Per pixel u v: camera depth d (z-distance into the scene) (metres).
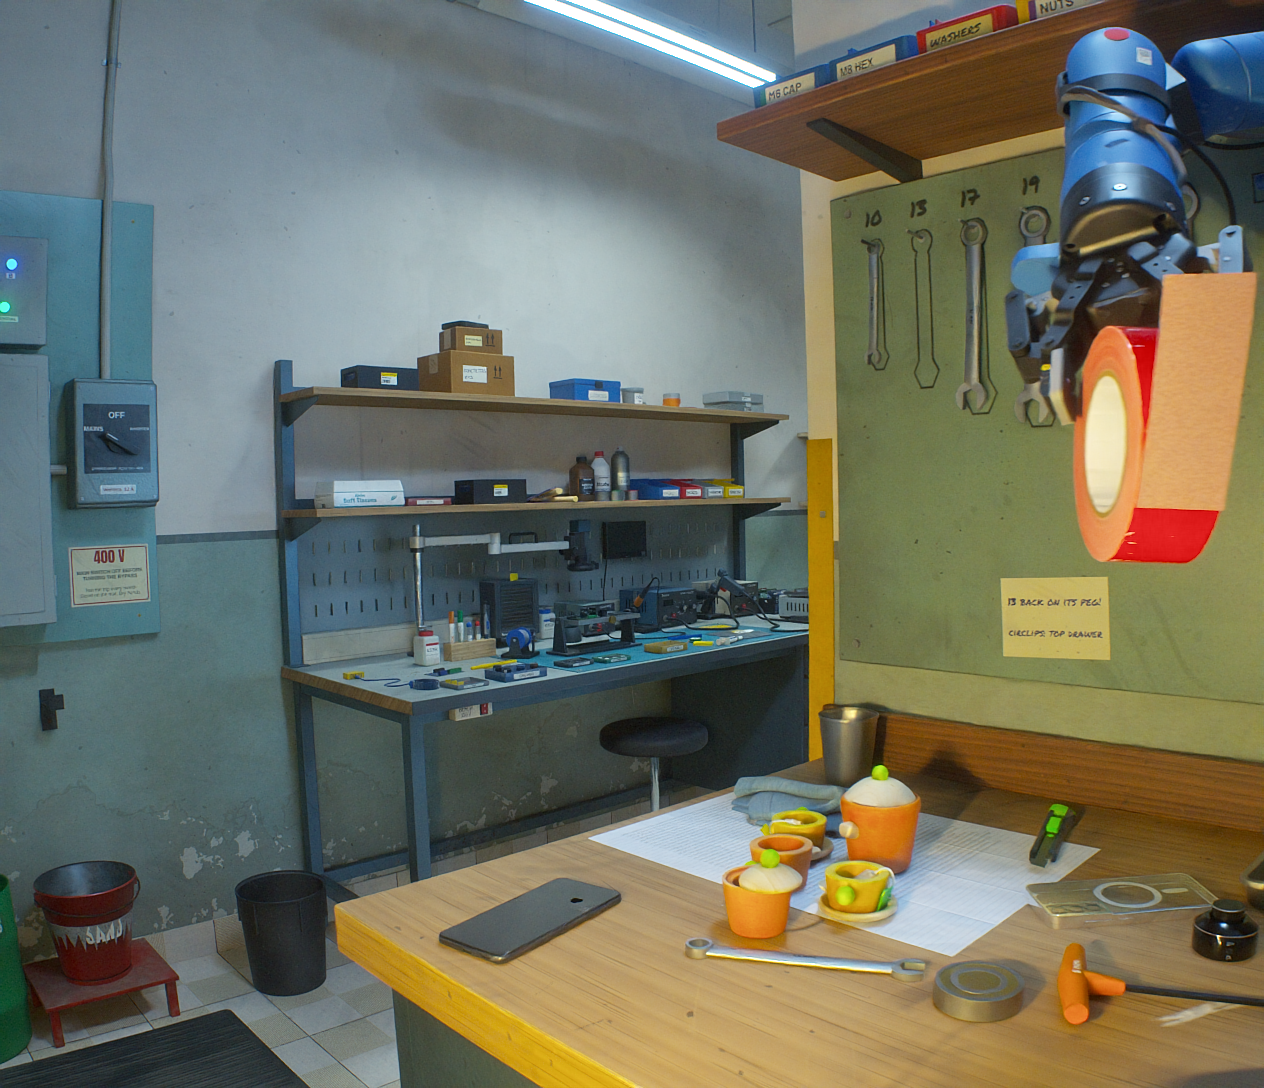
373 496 2.790
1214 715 0.982
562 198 3.490
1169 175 0.534
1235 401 0.382
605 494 3.338
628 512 3.719
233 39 2.642
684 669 2.999
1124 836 0.954
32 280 2.218
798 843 0.891
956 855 0.937
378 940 0.796
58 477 2.367
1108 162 0.539
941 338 1.180
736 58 3.077
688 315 3.938
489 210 3.281
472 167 3.227
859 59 1.018
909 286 1.207
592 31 2.837
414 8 3.041
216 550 2.698
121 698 2.523
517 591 3.135
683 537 3.920
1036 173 1.071
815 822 0.948
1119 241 0.523
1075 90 0.593
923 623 1.222
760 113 1.083
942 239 1.168
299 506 2.847
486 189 3.269
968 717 1.204
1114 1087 0.527
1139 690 1.025
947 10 1.151
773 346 4.300
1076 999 0.602
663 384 3.854
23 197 2.261
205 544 2.676
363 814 3.029
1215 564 0.959
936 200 1.169
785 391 4.362
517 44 3.327
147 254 2.495
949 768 1.193
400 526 3.073
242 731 2.760
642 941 0.778
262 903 2.411
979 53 0.884
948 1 1.149
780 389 4.338
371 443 3.020
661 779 3.857
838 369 1.293
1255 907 0.751
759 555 4.270
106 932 2.220
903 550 1.238
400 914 0.835
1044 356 0.507
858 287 1.261
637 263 3.744
